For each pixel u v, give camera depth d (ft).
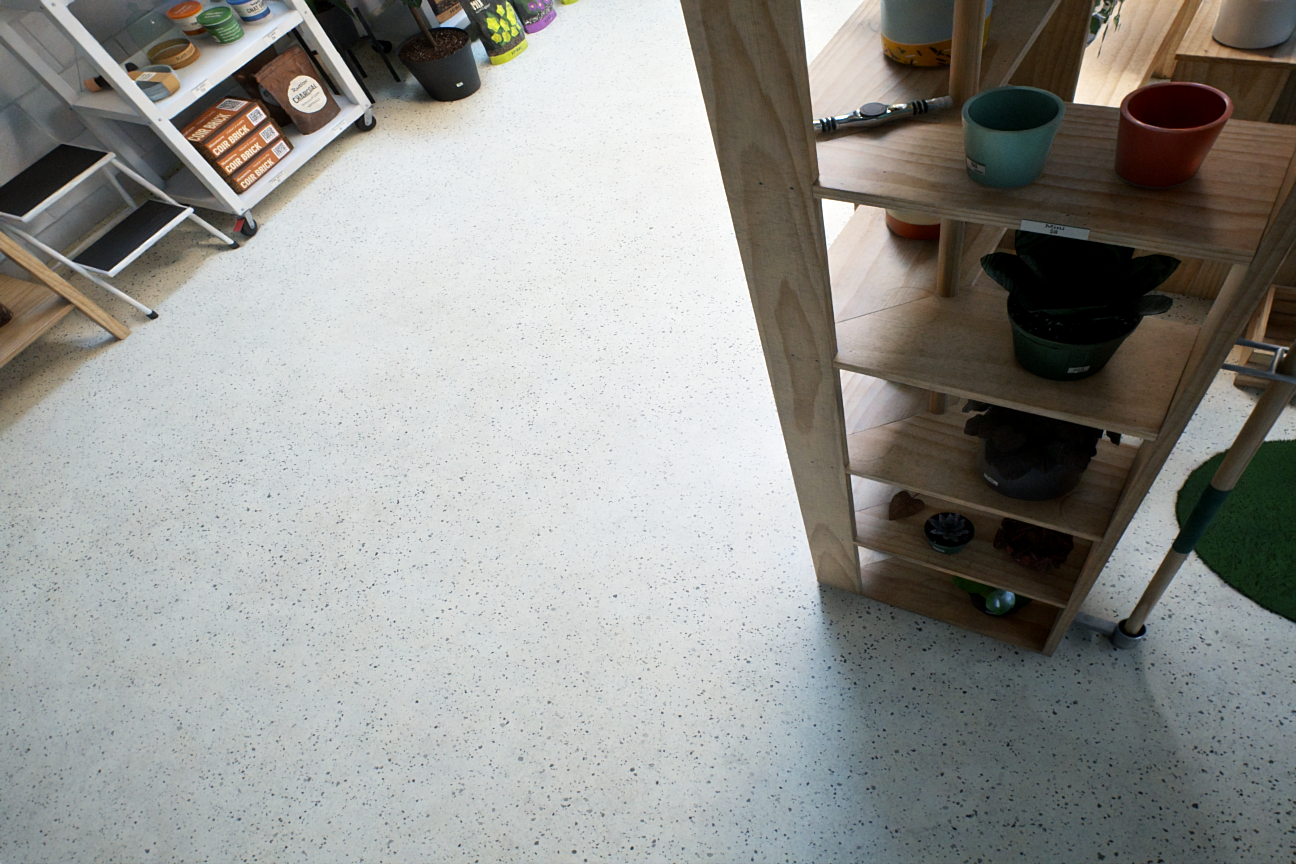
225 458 8.456
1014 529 5.201
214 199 10.368
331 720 6.681
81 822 6.524
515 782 6.180
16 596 7.876
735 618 6.639
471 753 6.354
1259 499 6.508
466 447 8.051
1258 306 7.241
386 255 9.889
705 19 2.486
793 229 3.144
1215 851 5.264
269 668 7.031
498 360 8.638
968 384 3.627
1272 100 5.910
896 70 3.205
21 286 9.510
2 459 8.947
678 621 6.700
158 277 10.336
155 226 9.688
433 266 9.643
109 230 9.808
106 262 9.438
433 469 7.961
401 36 12.018
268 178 10.445
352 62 12.612
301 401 8.744
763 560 6.887
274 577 7.544
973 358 3.701
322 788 6.380
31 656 7.469
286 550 7.693
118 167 9.683
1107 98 5.995
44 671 7.359
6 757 6.942
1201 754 5.584
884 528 5.658
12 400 9.461
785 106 2.652
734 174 3.012
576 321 8.782
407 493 7.848
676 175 9.894
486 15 11.382
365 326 9.245
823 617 6.531
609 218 9.641
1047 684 5.989
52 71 9.231
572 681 6.553
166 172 11.119
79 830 6.490
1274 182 2.581
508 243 9.668
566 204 9.906
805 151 2.783
